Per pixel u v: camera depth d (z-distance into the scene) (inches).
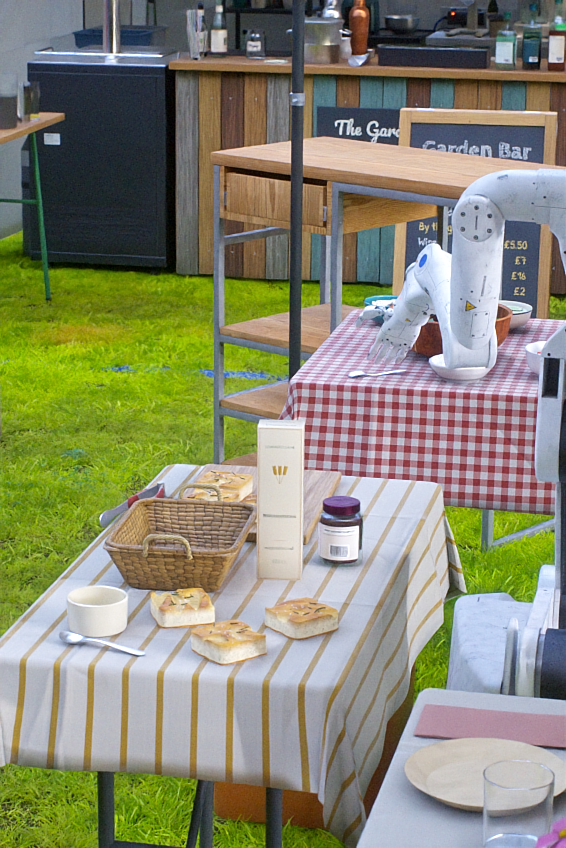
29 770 175.11
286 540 131.97
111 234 372.21
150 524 137.94
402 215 245.06
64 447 269.85
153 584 130.27
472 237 157.85
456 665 163.18
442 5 467.80
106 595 125.53
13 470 259.18
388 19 449.42
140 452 265.46
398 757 105.24
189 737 117.98
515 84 351.41
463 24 460.28
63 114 352.65
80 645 121.65
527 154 303.31
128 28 432.62
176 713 118.02
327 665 119.10
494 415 178.46
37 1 408.30
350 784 117.55
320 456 181.97
